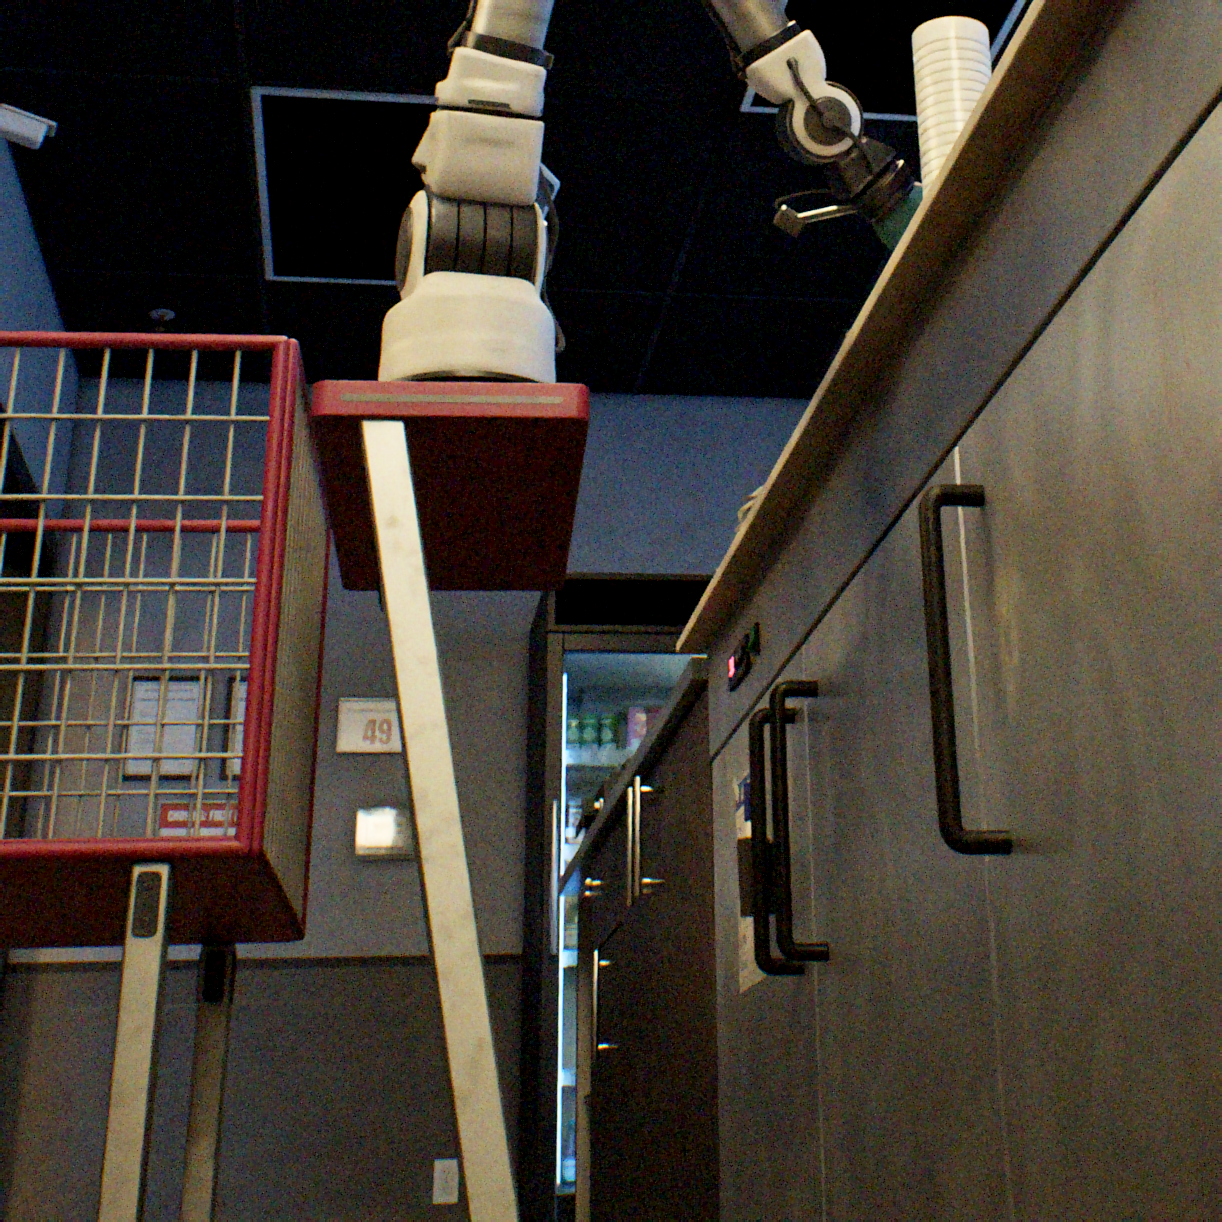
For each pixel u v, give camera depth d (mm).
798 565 2205
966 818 1539
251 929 1879
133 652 2069
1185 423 1157
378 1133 6151
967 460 1586
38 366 6165
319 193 5800
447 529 1960
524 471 1820
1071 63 1382
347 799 6547
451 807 1565
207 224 5978
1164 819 1157
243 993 6249
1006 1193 1399
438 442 1745
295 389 1699
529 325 1847
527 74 1901
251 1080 6150
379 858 6481
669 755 3092
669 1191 2870
